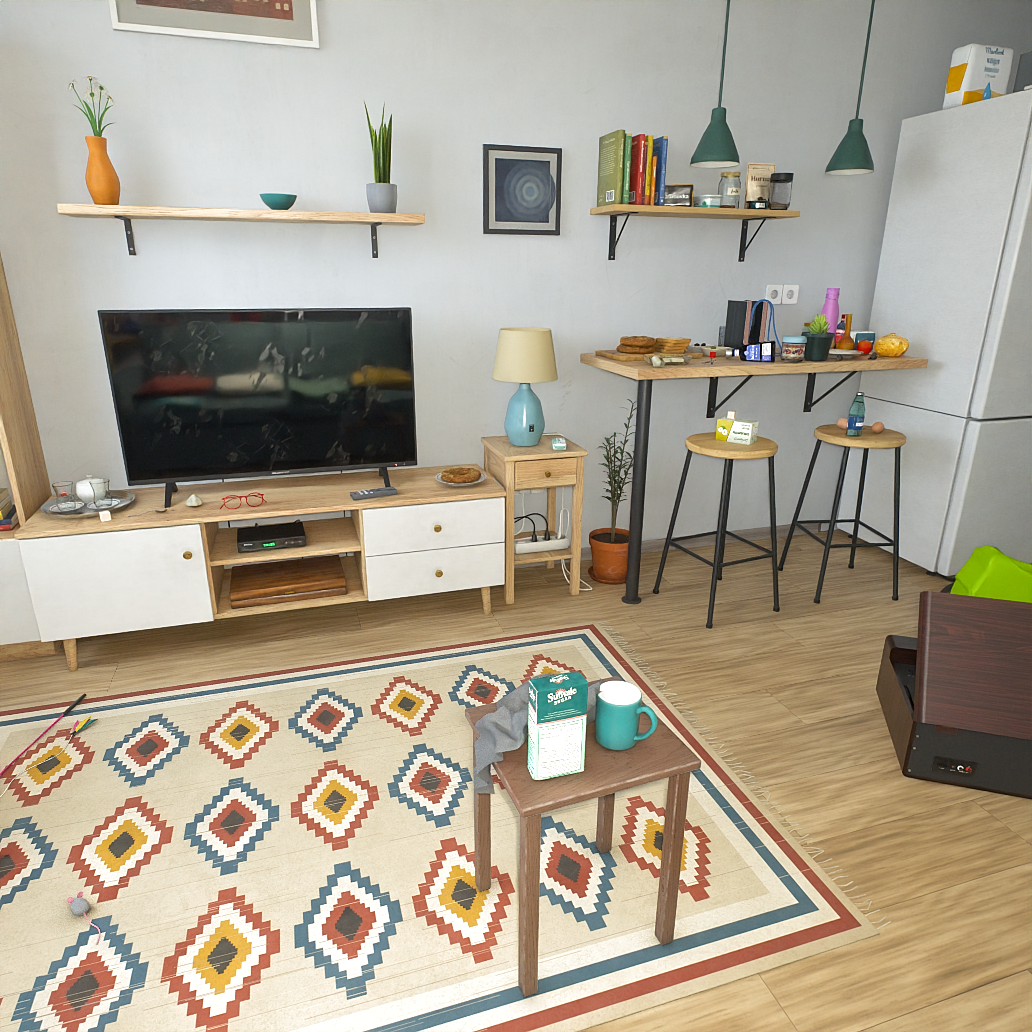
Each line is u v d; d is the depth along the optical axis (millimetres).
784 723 2086
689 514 3360
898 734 1918
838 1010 1275
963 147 2742
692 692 2236
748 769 1892
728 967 1347
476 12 2450
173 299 2442
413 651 2454
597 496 3181
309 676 2299
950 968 1354
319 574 2538
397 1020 1248
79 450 2498
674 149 2803
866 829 1691
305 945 1385
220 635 2563
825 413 3417
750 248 3032
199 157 2338
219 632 2584
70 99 2191
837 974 1341
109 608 2246
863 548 3413
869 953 1383
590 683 1482
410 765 1890
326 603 2479
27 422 2342
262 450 2463
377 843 1632
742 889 1518
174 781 1825
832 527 2772
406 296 2670
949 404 2904
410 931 1416
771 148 2923
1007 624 1752
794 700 2198
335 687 2240
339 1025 1239
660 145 2611
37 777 1836
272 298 2534
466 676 2305
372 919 1442
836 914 1460
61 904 1471
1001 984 1324
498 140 2598
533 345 2590
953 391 2881
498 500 2535
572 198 2743
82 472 2522
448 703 2161
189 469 2411
